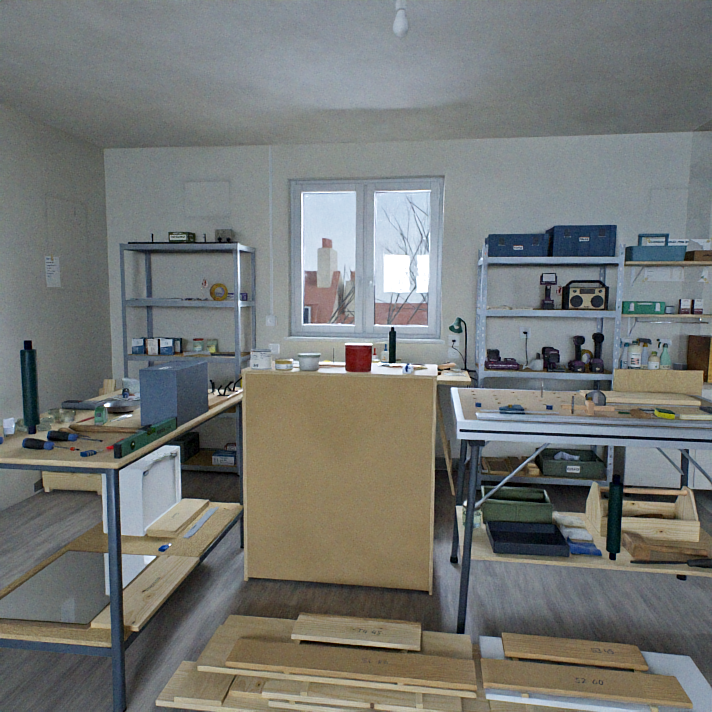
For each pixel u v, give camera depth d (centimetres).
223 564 288.5
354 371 257.7
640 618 244.3
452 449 443.1
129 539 261.5
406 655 188.5
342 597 258.1
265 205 443.3
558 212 414.8
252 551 270.3
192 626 235.3
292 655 188.1
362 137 415.3
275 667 183.0
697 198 401.5
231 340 458.3
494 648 197.9
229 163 443.7
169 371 217.8
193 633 230.5
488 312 385.0
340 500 261.8
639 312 396.7
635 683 176.6
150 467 273.8
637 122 376.4
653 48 264.2
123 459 177.7
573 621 241.3
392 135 409.4
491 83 307.8
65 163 410.2
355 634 199.7
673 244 406.6
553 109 350.4
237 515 294.2
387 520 259.8
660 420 214.4
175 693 188.5
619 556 229.8
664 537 245.7
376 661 185.3
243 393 262.8
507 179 417.2
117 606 182.3
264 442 263.9
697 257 385.8
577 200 412.2
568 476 392.5
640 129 392.2
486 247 380.6
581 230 378.4
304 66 286.6
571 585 270.9
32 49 271.1
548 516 254.0
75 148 421.1
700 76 297.8
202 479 418.5
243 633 205.3
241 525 305.3
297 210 446.6
